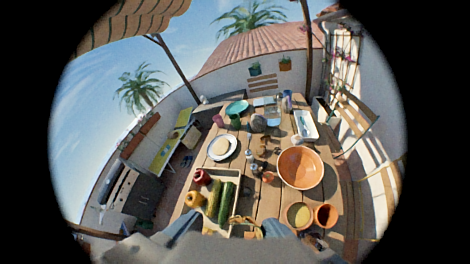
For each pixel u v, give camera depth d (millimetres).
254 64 1224
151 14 398
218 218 315
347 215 252
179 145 2247
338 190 220
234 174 451
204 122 1975
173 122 2298
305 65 981
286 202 294
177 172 1669
